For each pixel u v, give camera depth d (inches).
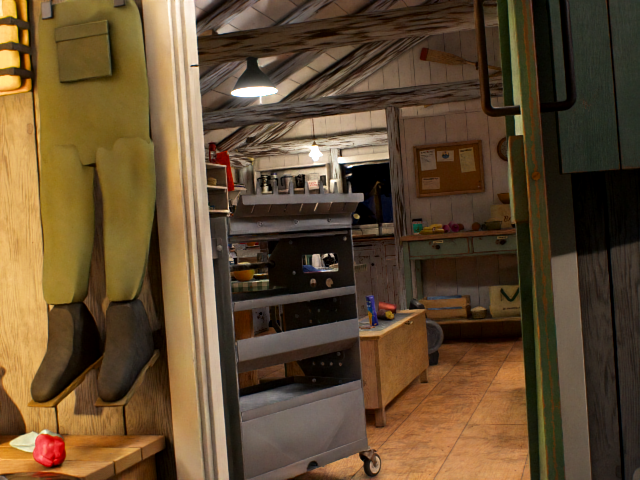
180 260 90.34
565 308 79.52
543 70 79.57
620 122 69.98
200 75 304.21
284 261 142.69
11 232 96.86
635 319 78.44
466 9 185.35
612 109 70.00
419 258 278.75
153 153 88.73
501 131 290.85
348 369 135.20
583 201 79.50
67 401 95.37
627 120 69.96
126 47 88.86
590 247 79.42
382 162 397.05
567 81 49.53
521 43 47.56
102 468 79.87
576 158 70.11
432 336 240.30
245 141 384.54
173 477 91.93
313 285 189.23
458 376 221.59
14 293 96.94
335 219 130.33
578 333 79.24
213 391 91.83
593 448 79.73
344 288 131.21
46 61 91.81
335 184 126.68
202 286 91.55
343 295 135.12
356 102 302.55
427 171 297.73
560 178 79.38
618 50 69.95
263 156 407.44
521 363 234.54
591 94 70.04
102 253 93.68
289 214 121.69
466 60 380.23
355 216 389.66
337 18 194.79
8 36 91.23
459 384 210.12
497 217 281.15
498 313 276.00
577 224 79.70
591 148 70.07
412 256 279.30
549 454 47.64
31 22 95.57
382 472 137.46
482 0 50.41
